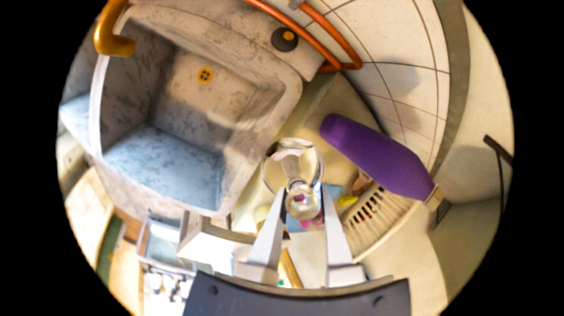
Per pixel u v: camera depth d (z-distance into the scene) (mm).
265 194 329
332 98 265
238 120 540
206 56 335
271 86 330
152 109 371
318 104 261
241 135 393
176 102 412
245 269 50
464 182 106
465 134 68
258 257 61
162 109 395
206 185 395
